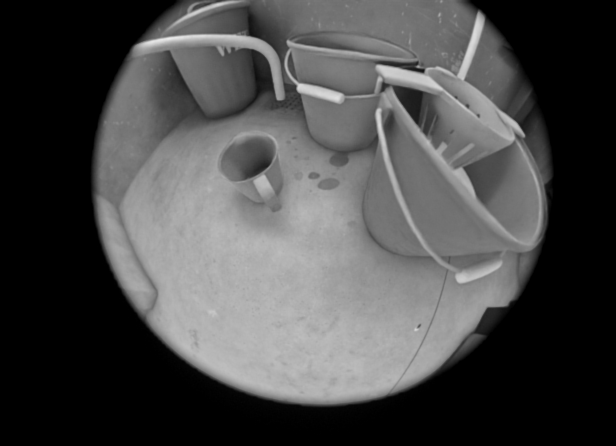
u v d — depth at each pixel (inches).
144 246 9.83
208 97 16.67
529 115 8.05
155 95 13.94
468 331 6.06
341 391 4.57
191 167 15.71
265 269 10.78
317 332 8.22
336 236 12.40
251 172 15.16
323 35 12.90
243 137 12.28
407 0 8.30
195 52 10.62
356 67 8.22
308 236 12.36
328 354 7.08
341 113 12.10
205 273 9.94
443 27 8.92
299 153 16.79
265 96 23.26
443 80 7.21
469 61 8.83
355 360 6.65
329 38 13.38
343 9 12.19
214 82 15.18
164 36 6.89
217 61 13.15
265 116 20.27
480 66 9.65
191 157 16.54
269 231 12.45
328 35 13.06
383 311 9.02
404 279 10.32
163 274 8.87
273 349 7.10
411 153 4.39
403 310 8.88
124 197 12.55
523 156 4.67
